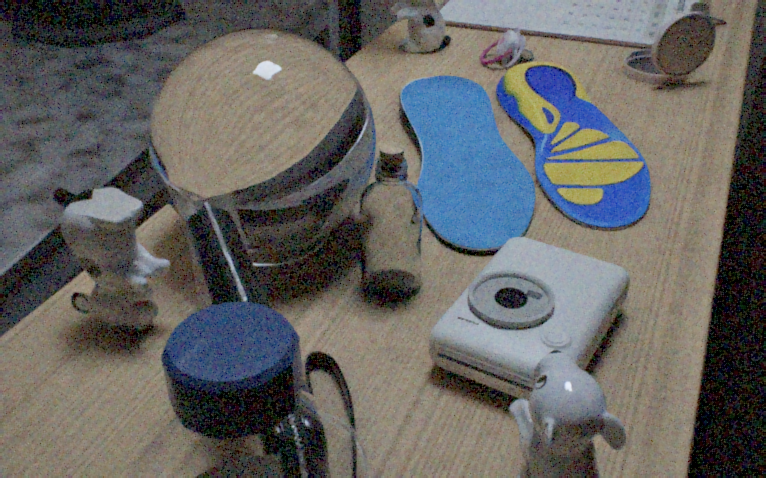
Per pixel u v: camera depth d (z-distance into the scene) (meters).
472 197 0.632
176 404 0.186
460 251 0.582
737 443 0.639
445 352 0.457
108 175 0.704
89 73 0.894
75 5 0.974
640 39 0.931
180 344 0.187
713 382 0.985
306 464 0.309
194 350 0.185
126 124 0.788
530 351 0.441
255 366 0.181
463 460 0.423
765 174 0.936
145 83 0.871
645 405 0.456
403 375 0.475
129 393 0.463
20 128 0.780
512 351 0.443
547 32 0.951
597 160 0.677
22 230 0.631
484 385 0.469
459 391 0.465
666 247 0.586
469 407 0.454
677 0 1.051
